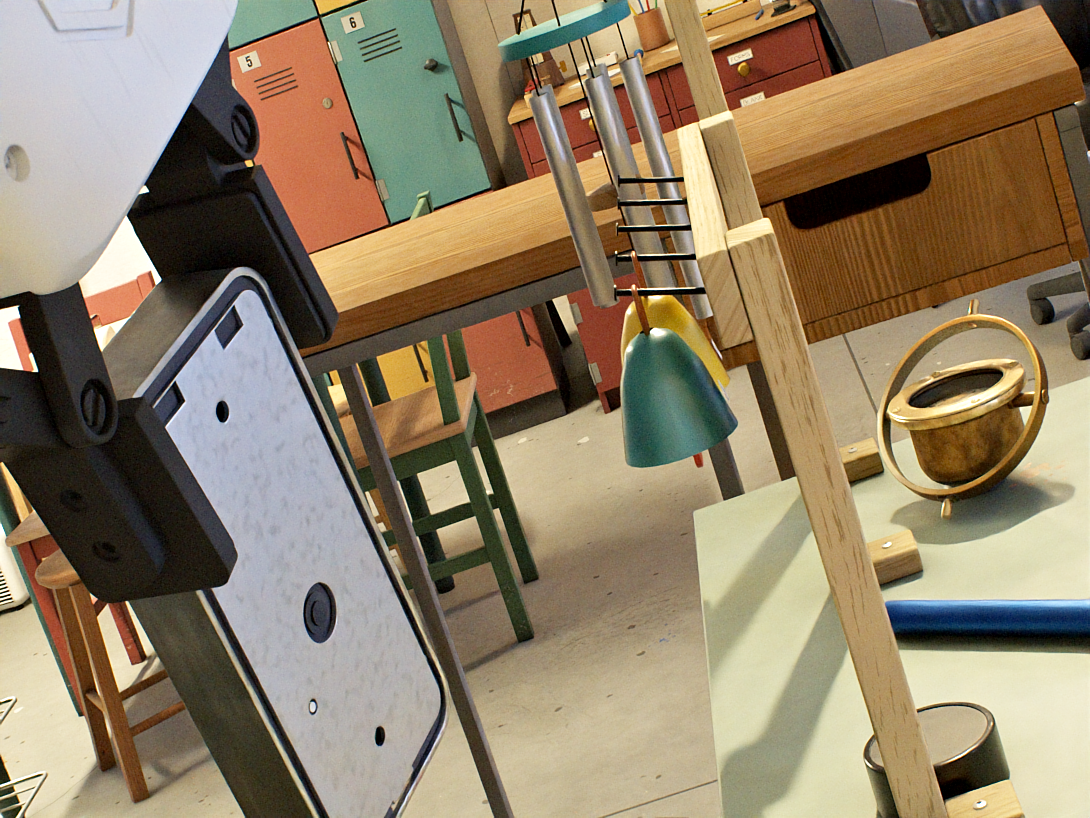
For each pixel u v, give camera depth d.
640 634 3.923
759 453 4.714
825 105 2.419
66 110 0.331
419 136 5.451
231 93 0.407
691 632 3.840
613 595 4.178
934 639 1.322
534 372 5.599
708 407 1.023
